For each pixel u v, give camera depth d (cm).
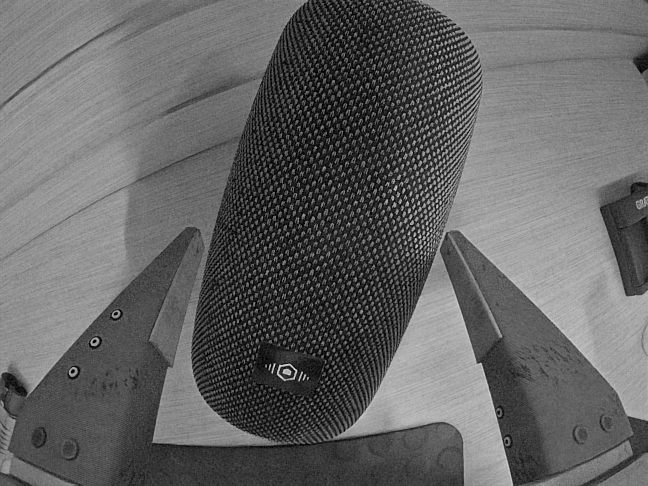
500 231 23.4
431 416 20.3
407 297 9.5
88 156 18.1
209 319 9.7
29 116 12.1
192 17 12.7
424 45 7.4
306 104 7.9
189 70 16.1
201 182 23.9
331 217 8.0
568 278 22.6
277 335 8.5
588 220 23.8
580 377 5.5
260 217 8.5
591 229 23.6
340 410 9.5
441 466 19.1
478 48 23.3
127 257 22.5
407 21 7.2
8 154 13.2
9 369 19.7
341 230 8.0
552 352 6.1
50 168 17.3
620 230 21.8
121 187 23.6
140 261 22.4
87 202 22.8
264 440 19.8
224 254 9.2
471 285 8.2
